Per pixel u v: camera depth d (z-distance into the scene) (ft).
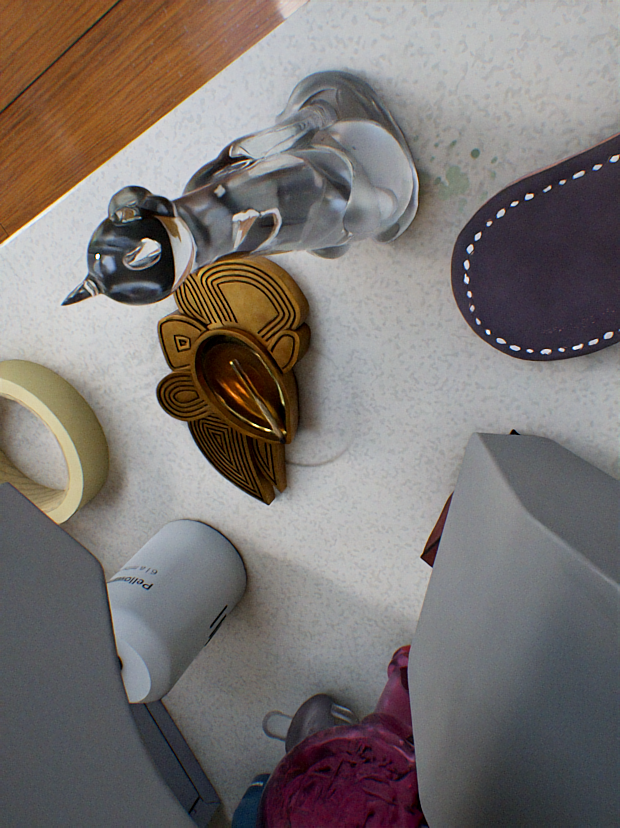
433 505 1.286
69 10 4.307
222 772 1.823
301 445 1.340
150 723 1.756
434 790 0.452
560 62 0.948
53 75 4.515
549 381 1.120
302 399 1.299
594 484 0.368
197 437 1.371
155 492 1.526
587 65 0.938
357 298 1.183
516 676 0.362
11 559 0.292
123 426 1.485
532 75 0.966
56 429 1.443
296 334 1.202
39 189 4.891
